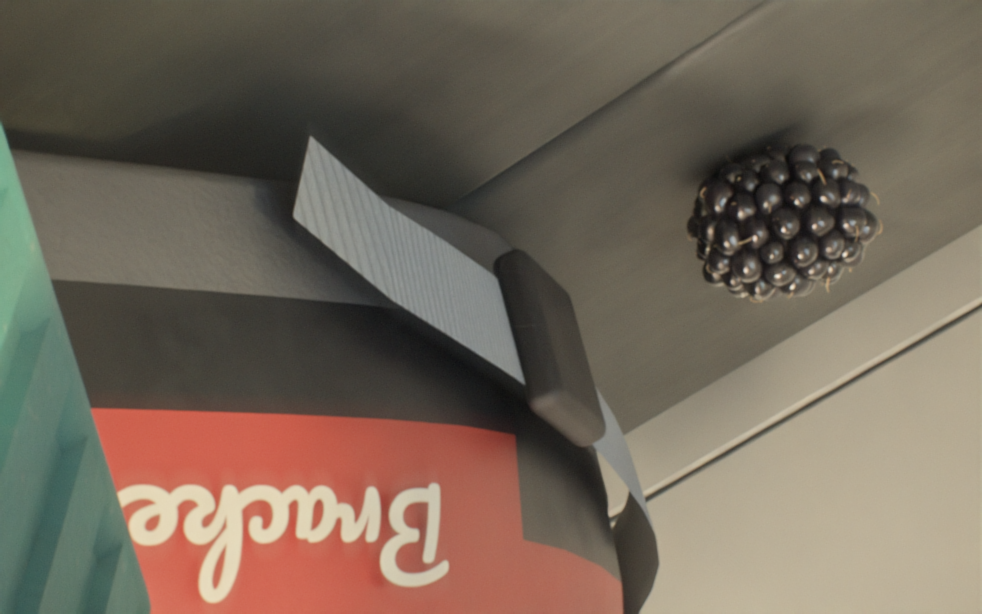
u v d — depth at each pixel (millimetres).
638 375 412
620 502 456
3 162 74
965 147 378
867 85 344
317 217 258
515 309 286
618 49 306
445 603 263
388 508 255
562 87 309
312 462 247
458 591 266
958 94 359
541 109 312
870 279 414
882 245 402
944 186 389
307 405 249
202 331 242
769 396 446
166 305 240
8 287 74
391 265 264
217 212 253
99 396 229
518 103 308
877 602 426
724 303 398
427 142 308
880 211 388
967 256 432
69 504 79
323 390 252
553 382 281
